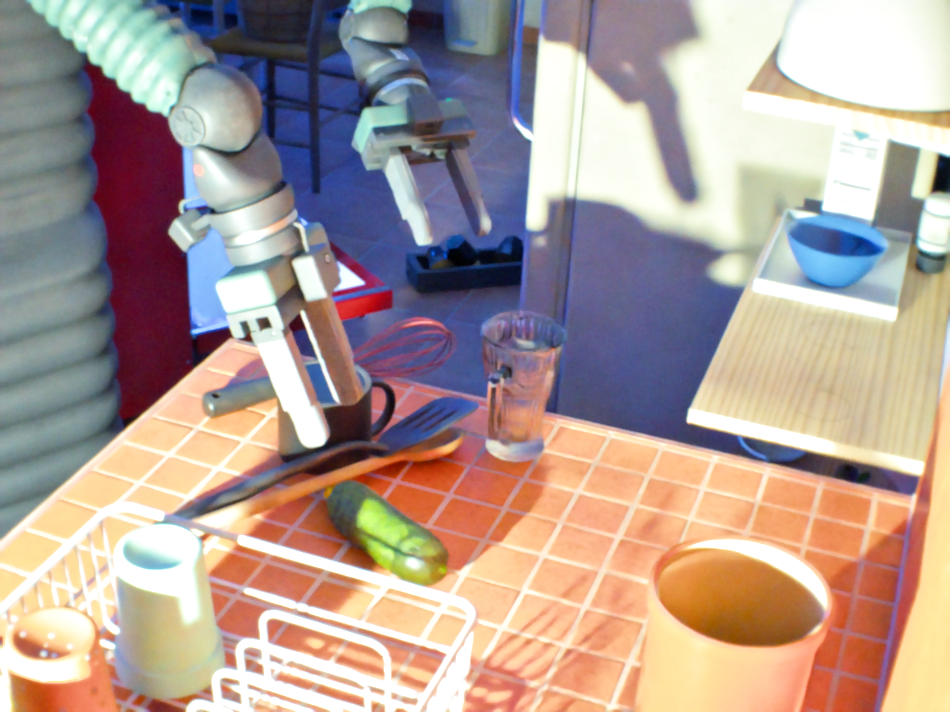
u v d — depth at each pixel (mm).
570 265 2119
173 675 961
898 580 1166
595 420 2224
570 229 2102
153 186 2700
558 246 2113
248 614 1089
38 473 1576
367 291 3128
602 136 2002
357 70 1439
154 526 973
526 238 2127
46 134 1498
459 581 1143
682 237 2028
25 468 1570
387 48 1439
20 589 919
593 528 1217
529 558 1174
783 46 1287
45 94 1472
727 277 2031
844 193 1732
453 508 1233
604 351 2162
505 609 1112
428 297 3701
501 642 1076
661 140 1972
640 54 1925
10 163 1469
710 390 1442
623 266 2084
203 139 1017
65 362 1537
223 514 1154
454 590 1132
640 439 1351
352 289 3145
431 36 5948
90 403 1602
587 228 2078
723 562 948
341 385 1156
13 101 1449
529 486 1270
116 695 997
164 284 2813
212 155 1021
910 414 1418
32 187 1507
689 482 1288
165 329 2862
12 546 1146
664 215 2023
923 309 1643
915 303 1657
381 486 1258
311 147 4230
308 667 1040
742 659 844
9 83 1429
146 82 1016
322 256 1068
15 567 1122
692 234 2020
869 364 1511
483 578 1147
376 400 1391
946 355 1491
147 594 932
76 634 867
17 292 1467
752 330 1568
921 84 1204
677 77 1921
